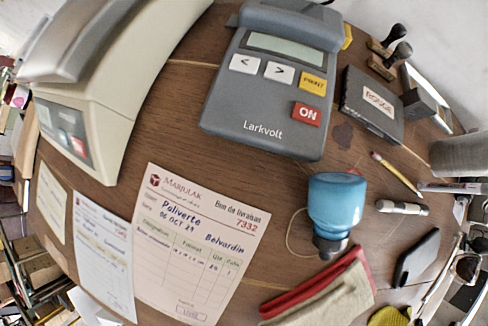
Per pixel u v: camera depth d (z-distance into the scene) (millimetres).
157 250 133
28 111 125
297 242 135
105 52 69
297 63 113
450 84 116
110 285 127
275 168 140
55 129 100
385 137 135
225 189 139
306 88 111
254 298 131
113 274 129
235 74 115
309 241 135
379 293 126
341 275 120
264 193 139
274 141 115
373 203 137
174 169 140
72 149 106
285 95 114
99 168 106
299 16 91
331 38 96
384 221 135
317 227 110
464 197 104
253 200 138
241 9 95
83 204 136
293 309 114
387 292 126
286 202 138
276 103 114
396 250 131
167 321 127
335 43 99
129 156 142
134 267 131
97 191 139
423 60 131
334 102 145
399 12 89
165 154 142
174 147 142
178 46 151
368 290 119
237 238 134
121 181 140
